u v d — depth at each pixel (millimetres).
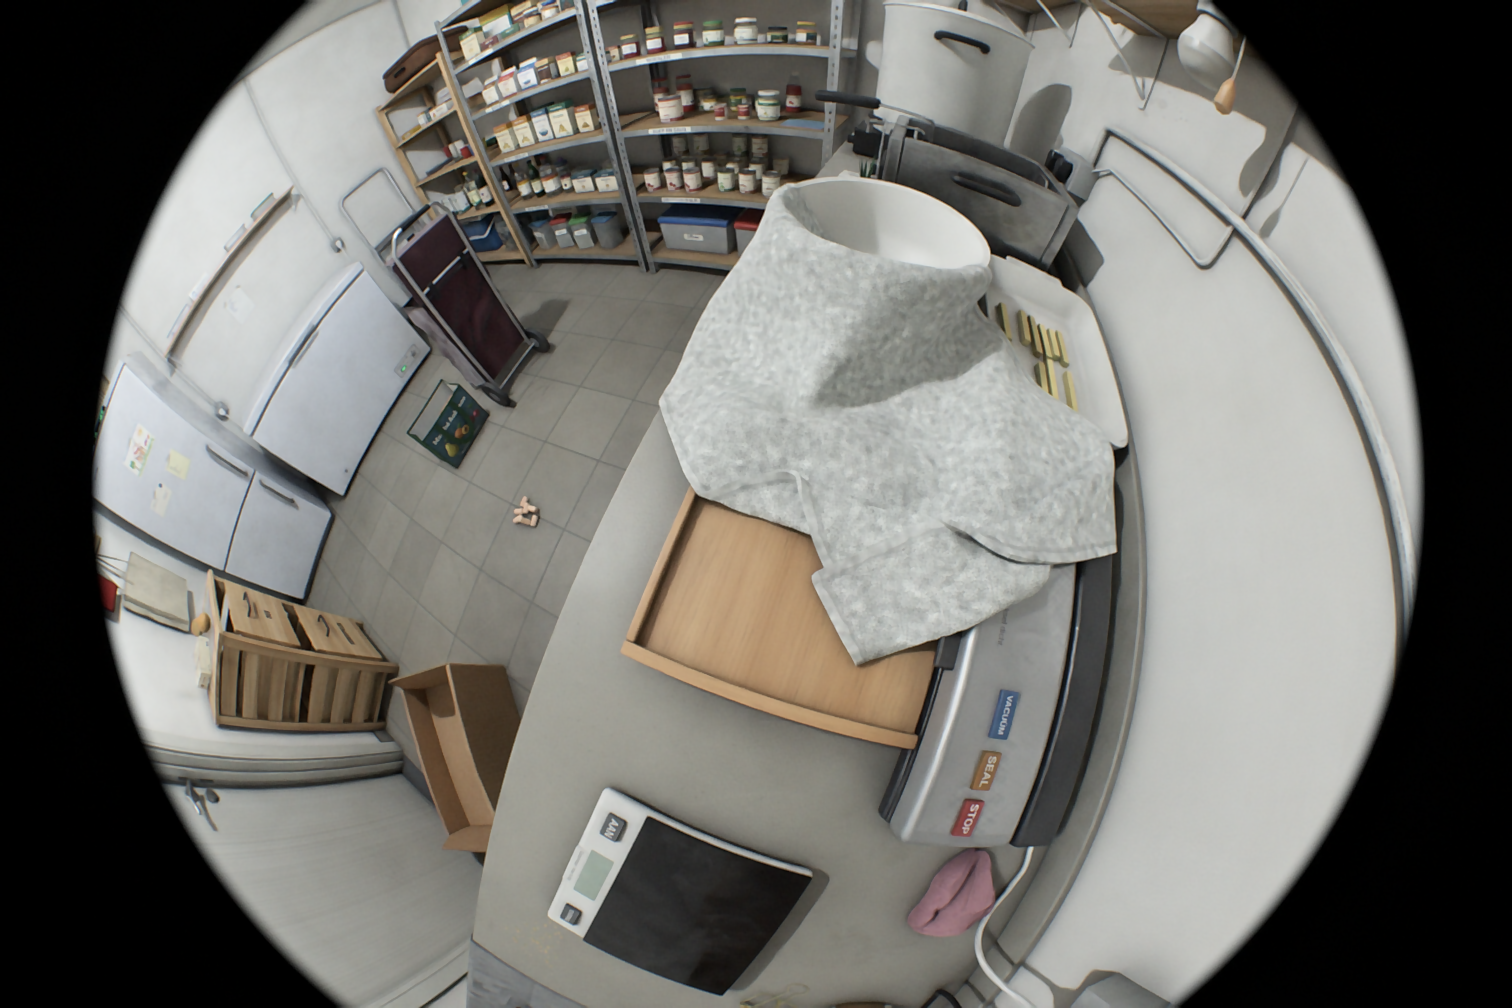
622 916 170
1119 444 296
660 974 137
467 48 535
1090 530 239
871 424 338
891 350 336
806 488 293
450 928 284
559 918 161
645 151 1502
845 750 256
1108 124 239
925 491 303
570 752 254
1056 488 246
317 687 591
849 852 216
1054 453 275
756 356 397
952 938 153
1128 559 273
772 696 252
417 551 1242
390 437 1506
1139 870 78
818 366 343
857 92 981
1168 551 225
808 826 229
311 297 997
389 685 990
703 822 232
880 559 269
